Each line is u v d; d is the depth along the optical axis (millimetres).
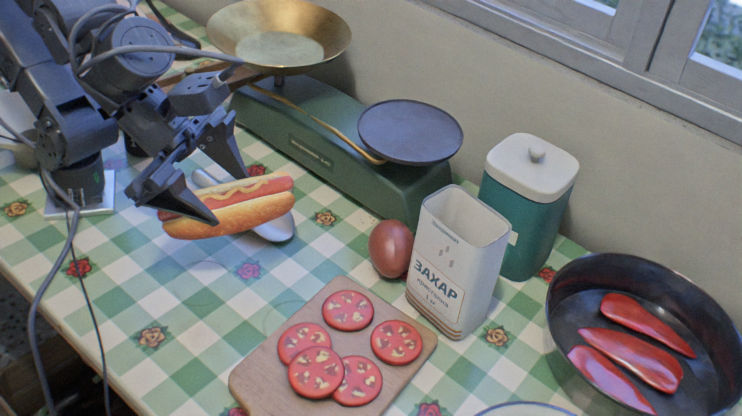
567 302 846
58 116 769
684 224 857
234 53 973
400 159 832
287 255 846
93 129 789
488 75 957
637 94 851
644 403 734
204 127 768
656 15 799
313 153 948
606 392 679
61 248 802
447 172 940
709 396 761
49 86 783
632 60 838
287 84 1032
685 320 842
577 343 795
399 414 690
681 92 819
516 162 821
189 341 724
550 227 836
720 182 807
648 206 879
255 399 665
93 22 684
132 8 670
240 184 759
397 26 1027
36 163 904
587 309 841
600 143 887
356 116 977
